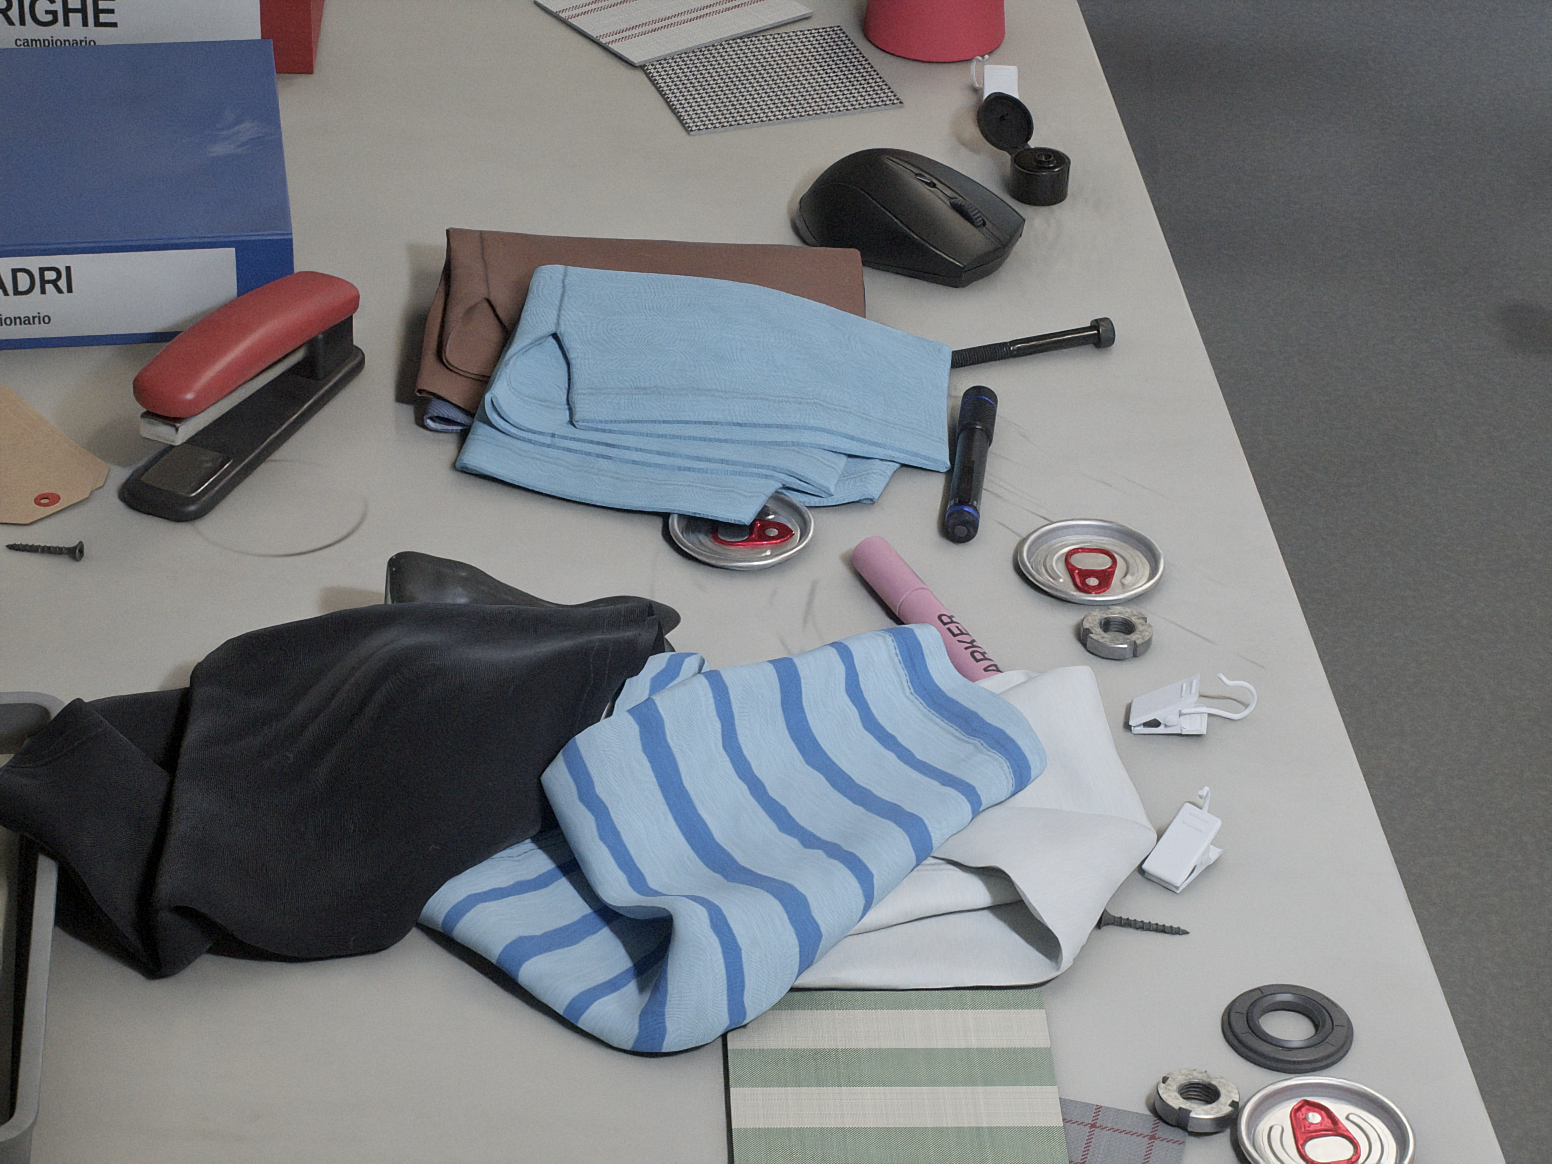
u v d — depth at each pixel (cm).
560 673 143.3
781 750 145.0
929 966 138.2
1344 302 362.8
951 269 178.8
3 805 138.5
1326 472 338.3
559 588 158.5
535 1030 136.0
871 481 164.3
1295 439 342.6
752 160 189.3
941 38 197.7
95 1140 130.6
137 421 167.9
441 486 164.4
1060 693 147.8
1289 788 149.0
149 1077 133.3
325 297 167.7
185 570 158.6
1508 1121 269.8
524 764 142.0
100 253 170.4
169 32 193.7
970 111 194.3
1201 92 397.2
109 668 152.9
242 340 162.4
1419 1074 135.6
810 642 155.9
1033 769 145.2
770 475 163.5
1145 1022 137.4
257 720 146.2
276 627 149.4
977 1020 136.6
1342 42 407.8
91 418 167.9
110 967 138.0
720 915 135.5
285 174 176.0
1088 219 185.5
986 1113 132.6
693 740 143.4
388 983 137.8
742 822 142.4
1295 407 347.1
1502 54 406.7
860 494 163.5
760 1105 132.5
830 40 199.9
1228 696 153.8
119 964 138.1
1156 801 148.0
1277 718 152.7
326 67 195.9
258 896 138.8
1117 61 402.4
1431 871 292.6
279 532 161.2
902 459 165.9
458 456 165.1
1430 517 332.9
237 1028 135.5
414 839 139.8
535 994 136.4
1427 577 325.3
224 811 141.6
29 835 138.2
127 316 172.3
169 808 141.8
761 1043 135.2
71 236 170.6
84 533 160.6
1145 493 165.8
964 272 178.8
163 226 171.6
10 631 154.7
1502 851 294.9
